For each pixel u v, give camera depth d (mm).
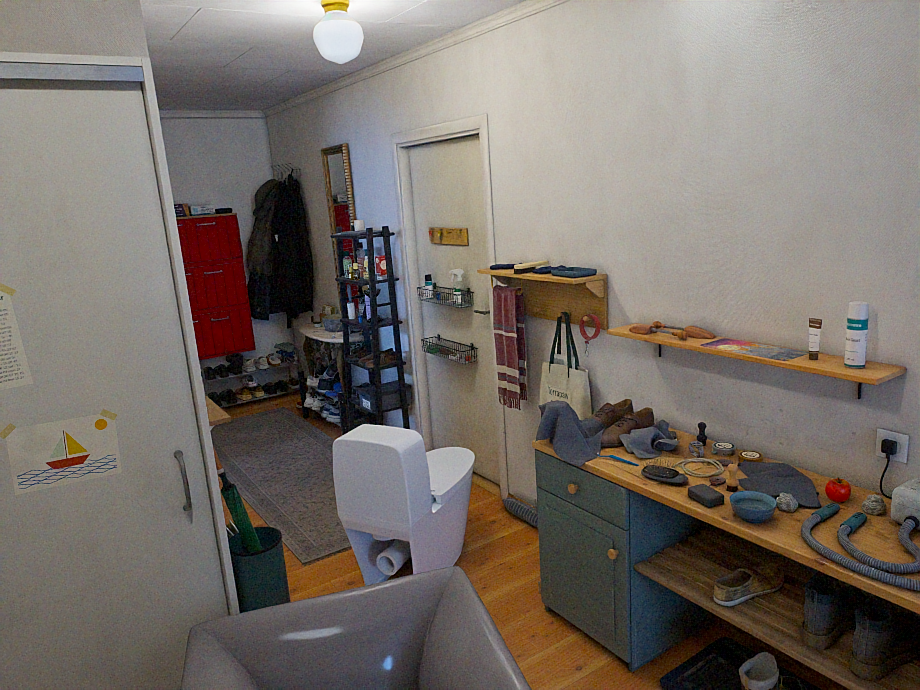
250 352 6038
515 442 3573
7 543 1476
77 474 1532
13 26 1807
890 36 1786
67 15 1869
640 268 2643
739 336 2330
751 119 2150
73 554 1553
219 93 4718
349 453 2721
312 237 5417
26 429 1463
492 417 3830
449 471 3129
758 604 2044
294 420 5333
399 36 3360
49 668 1562
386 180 4223
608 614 2403
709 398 2483
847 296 2002
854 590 1974
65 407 1498
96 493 1560
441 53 3486
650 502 2298
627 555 2278
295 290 5424
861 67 1858
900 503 1798
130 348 1553
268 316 5866
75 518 1544
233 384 5998
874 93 1842
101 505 1570
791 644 1864
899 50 1775
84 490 1545
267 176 5883
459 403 4105
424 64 3635
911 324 1871
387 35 3320
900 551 1703
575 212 2885
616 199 2681
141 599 1653
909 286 1858
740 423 2391
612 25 2540
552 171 2957
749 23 2098
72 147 1430
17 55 1324
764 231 2183
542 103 2931
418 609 1703
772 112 2089
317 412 5510
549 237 3053
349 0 2675
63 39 1872
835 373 1901
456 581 1741
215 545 1735
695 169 2355
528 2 2848
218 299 5638
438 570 1791
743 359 2138
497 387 3594
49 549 1524
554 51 2815
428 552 2853
